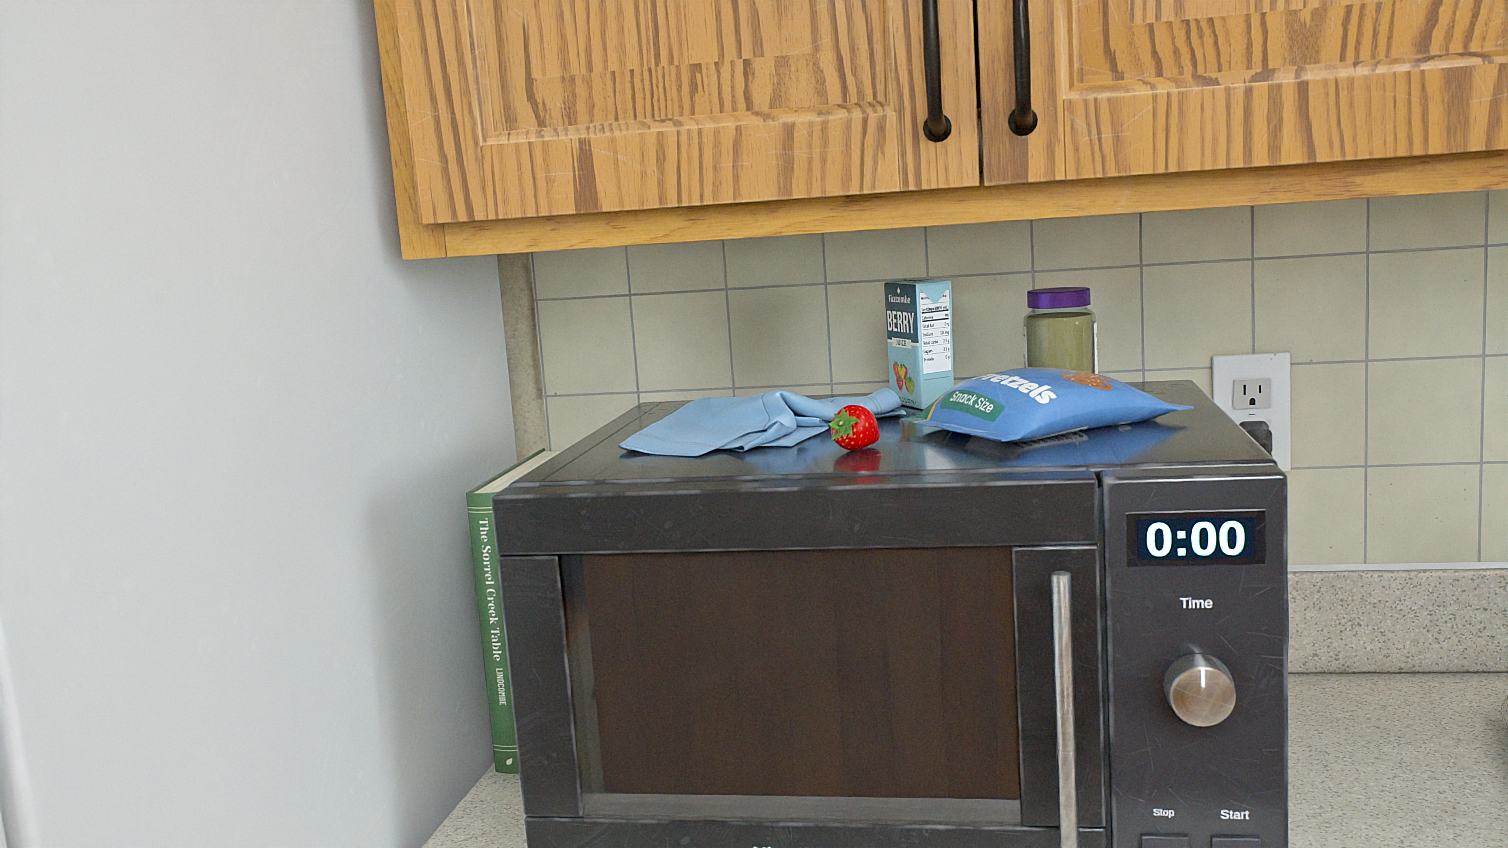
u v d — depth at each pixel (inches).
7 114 26.18
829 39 37.08
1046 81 36.19
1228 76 35.49
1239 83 35.36
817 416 41.43
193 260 32.09
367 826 39.63
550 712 36.14
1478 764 41.37
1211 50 35.53
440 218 39.96
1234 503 31.92
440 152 39.60
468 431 48.30
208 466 32.37
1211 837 33.41
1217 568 32.27
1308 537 49.25
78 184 28.14
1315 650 49.46
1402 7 34.41
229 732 32.82
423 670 43.83
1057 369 39.89
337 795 37.95
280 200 36.12
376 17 40.06
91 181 28.55
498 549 35.57
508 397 52.37
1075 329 43.63
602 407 53.27
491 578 44.54
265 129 35.51
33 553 26.43
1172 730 33.16
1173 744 33.22
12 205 26.22
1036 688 33.60
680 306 51.97
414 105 39.49
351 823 38.69
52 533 26.98
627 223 39.80
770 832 35.60
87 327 28.25
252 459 34.29
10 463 25.91
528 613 35.74
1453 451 47.82
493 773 45.82
